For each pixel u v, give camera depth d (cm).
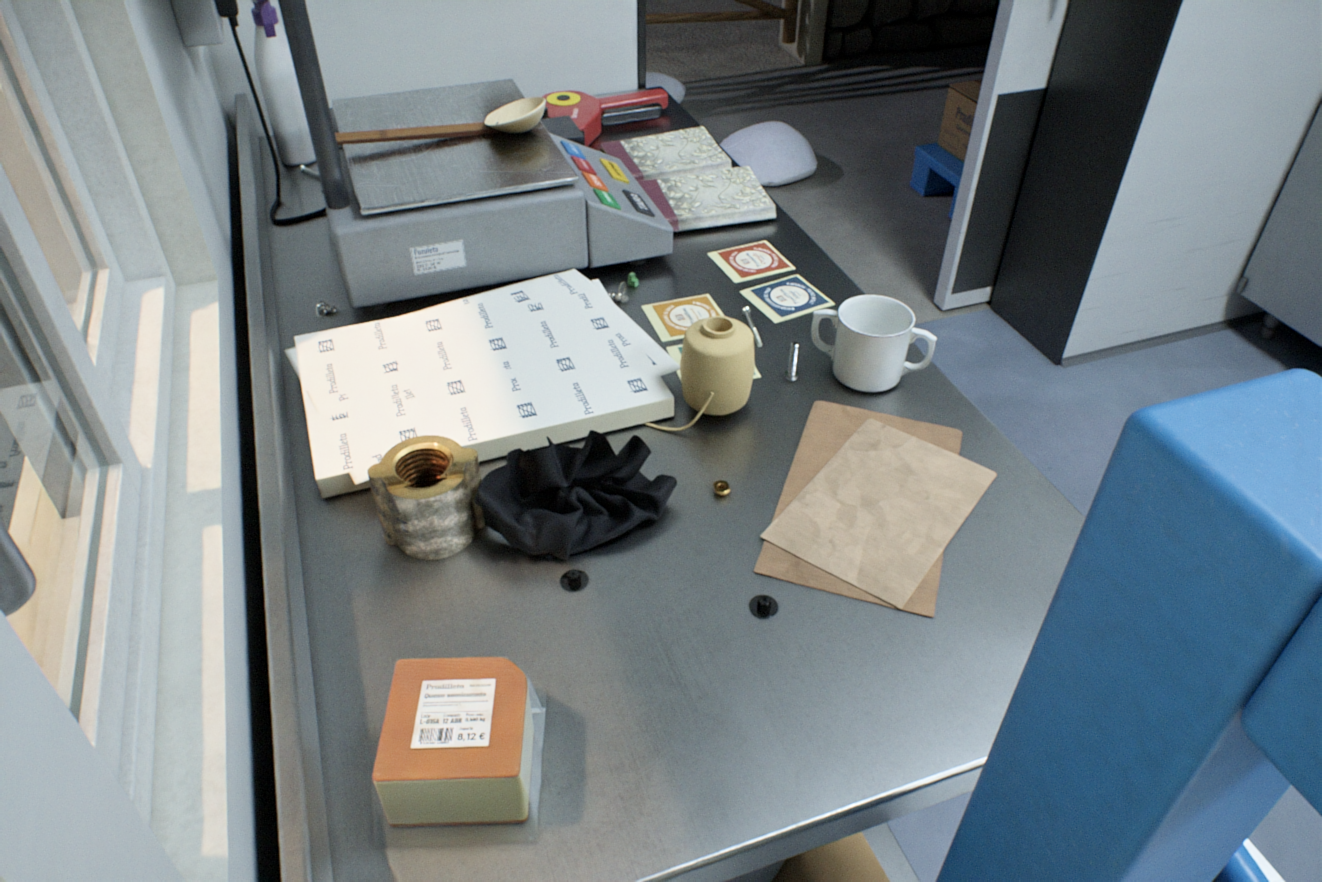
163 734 58.8
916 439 95.7
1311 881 152.9
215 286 98.5
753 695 73.0
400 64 154.6
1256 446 33.9
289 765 60.6
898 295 286.3
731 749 69.5
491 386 98.0
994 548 84.8
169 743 58.3
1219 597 33.3
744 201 130.6
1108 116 223.2
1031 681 45.2
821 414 98.8
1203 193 238.0
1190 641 35.1
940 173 322.5
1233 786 39.7
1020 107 242.4
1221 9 204.6
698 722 71.1
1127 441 35.9
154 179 91.4
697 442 95.5
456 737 62.9
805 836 65.8
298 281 118.5
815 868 122.4
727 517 87.5
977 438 96.3
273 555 74.2
